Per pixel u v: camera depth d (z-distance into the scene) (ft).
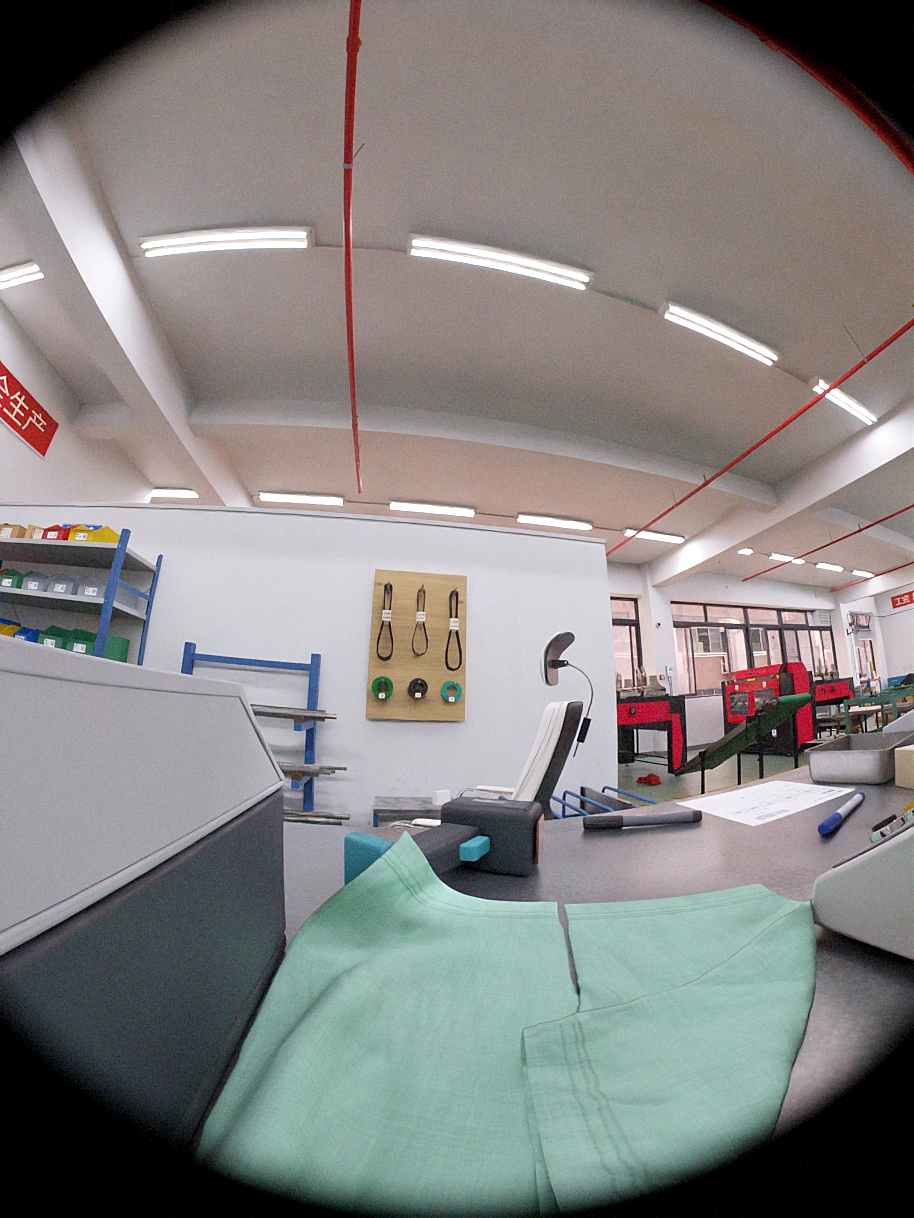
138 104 2.701
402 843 0.720
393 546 8.294
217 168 4.311
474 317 8.323
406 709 7.283
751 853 0.858
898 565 21.810
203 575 7.330
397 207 5.657
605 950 0.544
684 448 12.672
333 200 5.393
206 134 3.643
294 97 3.412
